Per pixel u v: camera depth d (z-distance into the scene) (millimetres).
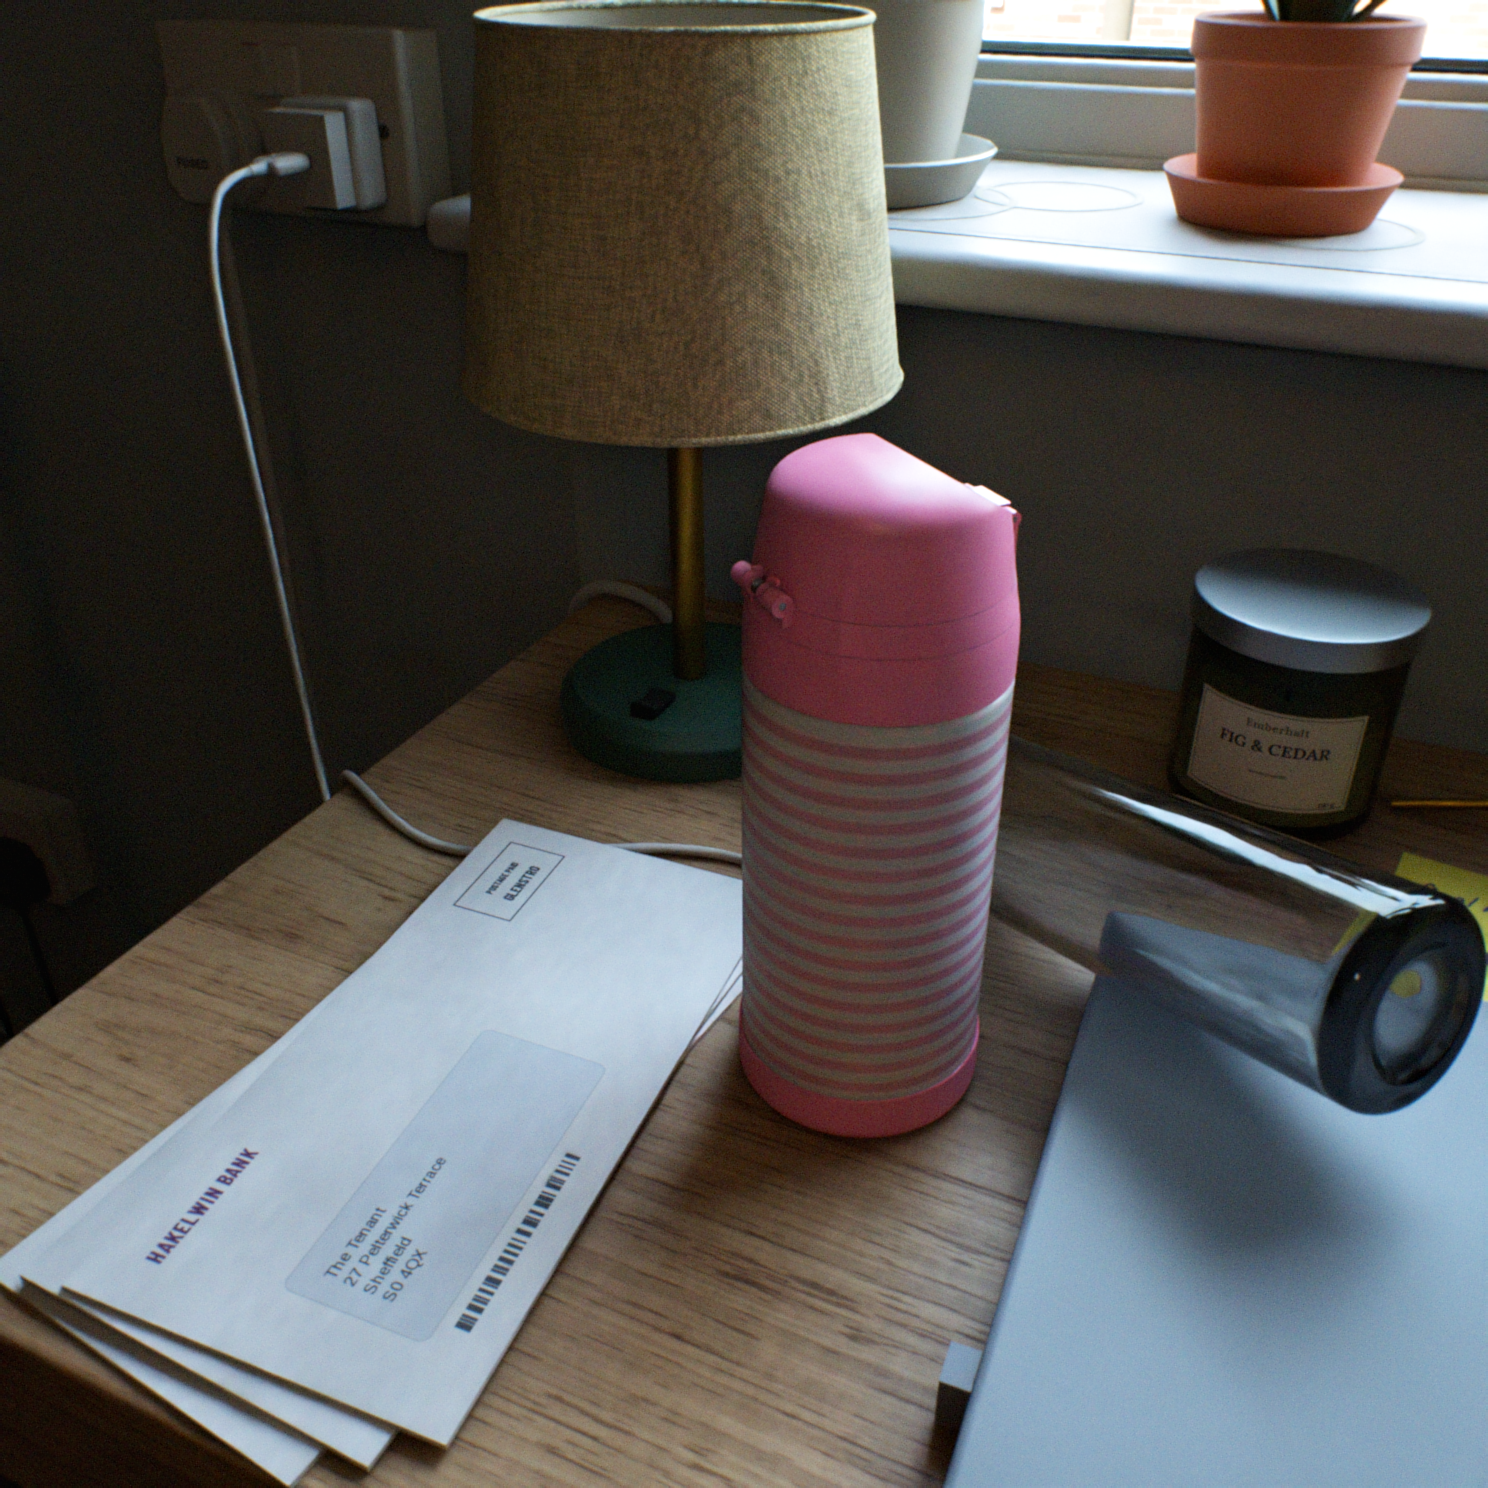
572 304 454
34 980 1263
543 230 450
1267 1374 313
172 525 902
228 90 678
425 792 558
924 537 313
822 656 326
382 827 537
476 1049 423
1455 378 547
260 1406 326
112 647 988
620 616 695
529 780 566
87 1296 347
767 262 449
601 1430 326
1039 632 674
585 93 427
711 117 427
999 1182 389
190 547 904
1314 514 593
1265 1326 323
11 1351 348
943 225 612
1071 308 553
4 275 861
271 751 966
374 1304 347
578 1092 409
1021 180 709
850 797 342
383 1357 335
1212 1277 335
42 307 860
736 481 707
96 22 743
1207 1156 367
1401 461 569
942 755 338
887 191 634
